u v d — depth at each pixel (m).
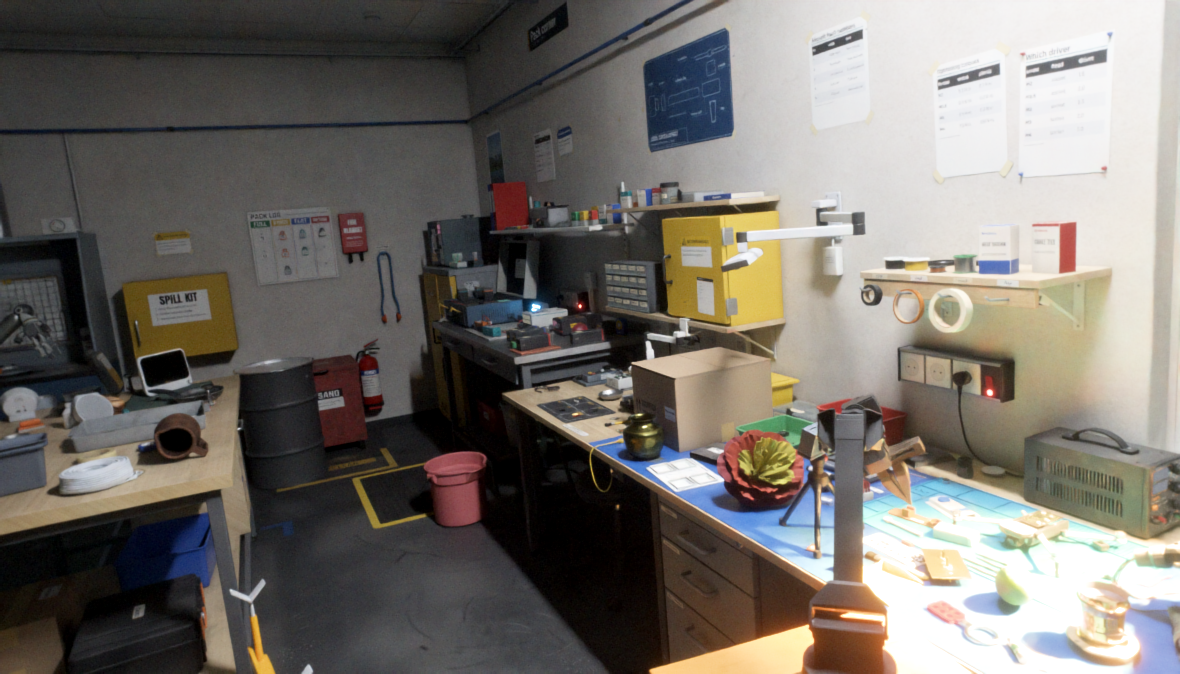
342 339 5.462
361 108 5.360
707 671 1.111
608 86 3.607
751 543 1.626
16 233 4.530
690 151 3.041
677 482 1.992
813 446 1.522
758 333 2.798
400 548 3.482
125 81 4.702
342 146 5.328
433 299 5.286
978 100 1.836
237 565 2.975
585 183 4.002
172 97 4.825
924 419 2.134
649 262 3.104
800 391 2.622
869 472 1.337
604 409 2.807
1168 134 1.508
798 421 2.297
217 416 2.780
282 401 4.400
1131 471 1.472
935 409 2.093
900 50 2.028
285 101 5.130
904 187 2.083
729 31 2.695
